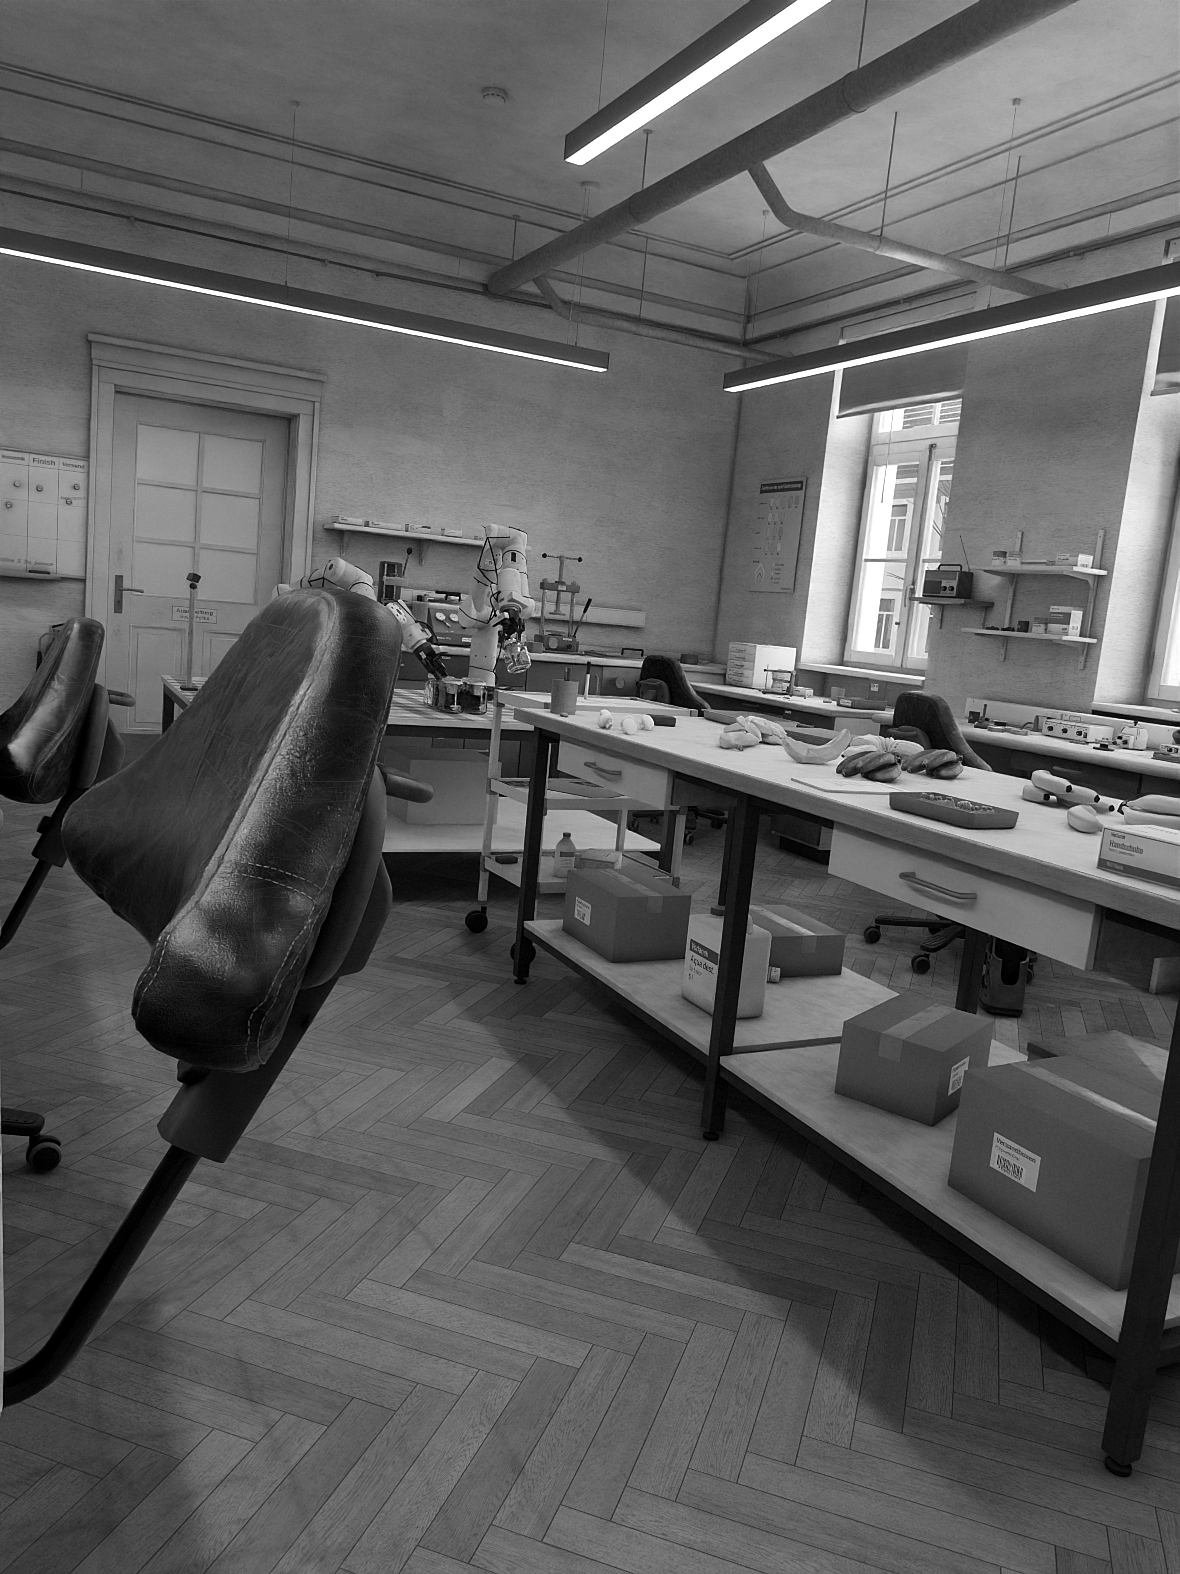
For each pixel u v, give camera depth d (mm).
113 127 5922
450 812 4981
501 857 4159
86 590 6297
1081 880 1739
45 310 6011
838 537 7220
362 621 870
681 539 7872
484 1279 2081
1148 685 5443
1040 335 5629
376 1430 1681
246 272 6399
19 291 5946
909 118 5020
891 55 3846
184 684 4773
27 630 6228
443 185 6340
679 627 7982
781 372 6094
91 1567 1406
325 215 6528
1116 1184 1842
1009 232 5340
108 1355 1787
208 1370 1774
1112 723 5098
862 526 7215
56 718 2094
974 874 1978
